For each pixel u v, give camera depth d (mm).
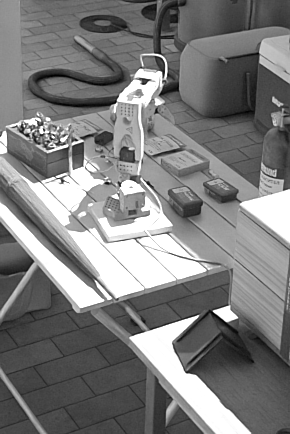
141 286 2212
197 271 2265
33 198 2425
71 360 3129
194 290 3457
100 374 3077
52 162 2590
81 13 5675
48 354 3151
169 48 5273
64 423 2893
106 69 5024
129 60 5127
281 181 2313
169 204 2509
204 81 4504
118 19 5589
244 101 4594
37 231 2389
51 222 2343
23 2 5802
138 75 2463
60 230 2318
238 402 1810
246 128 4509
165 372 1874
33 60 5097
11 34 3485
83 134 2794
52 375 3067
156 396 1986
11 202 2498
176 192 2480
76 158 2634
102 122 2884
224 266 2284
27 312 3330
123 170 2434
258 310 1912
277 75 4264
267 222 1830
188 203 2438
